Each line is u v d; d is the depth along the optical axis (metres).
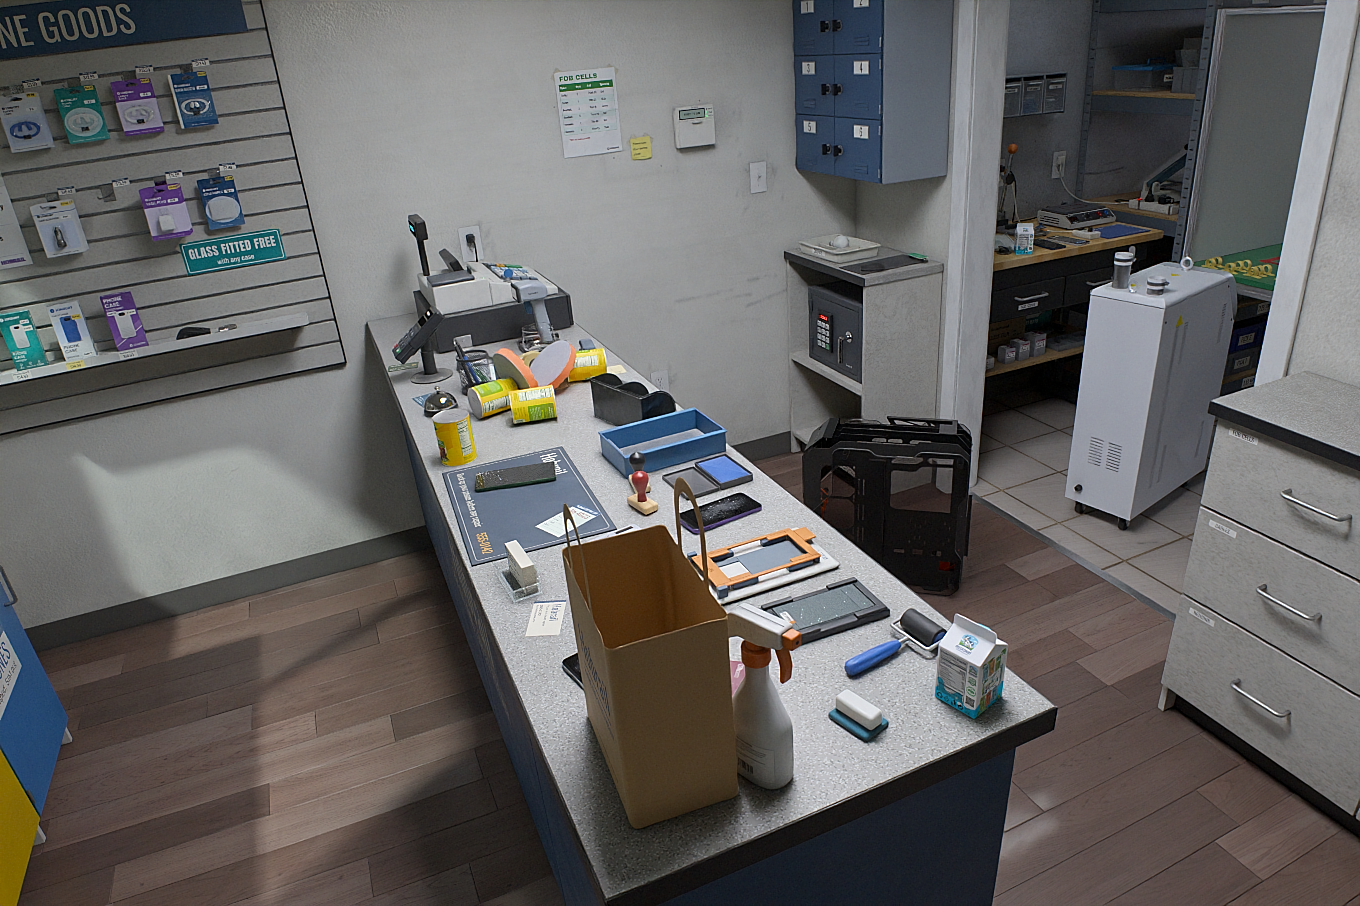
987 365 3.603
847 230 3.587
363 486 3.180
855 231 3.604
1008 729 1.041
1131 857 1.890
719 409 3.669
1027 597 2.791
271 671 2.745
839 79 2.972
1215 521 1.979
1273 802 1.979
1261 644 1.936
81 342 2.562
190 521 2.975
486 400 2.040
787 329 3.653
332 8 2.570
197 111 2.487
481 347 2.582
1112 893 1.815
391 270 2.934
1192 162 3.408
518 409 1.982
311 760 2.372
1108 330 2.861
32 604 2.861
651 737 0.904
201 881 2.021
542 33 2.836
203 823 2.187
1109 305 2.829
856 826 1.013
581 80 2.941
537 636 1.284
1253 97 3.322
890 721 1.070
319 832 2.140
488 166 2.931
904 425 2.828
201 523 2.993
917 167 2.948
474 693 2.583
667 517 1.575
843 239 3.372
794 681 1.151
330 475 3.115
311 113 2.657
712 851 0.917
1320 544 1.751
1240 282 3.290
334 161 2.735
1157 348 2.744
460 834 2.108
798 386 3.758
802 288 3.580
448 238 2.969
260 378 2.876
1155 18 3.806
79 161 2.449
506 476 1.751
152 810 2.236
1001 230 3.663
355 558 3.269
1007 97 3.584
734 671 1.177
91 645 2.941
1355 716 1.757
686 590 1.012
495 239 3.034
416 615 2.972
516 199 3.010
